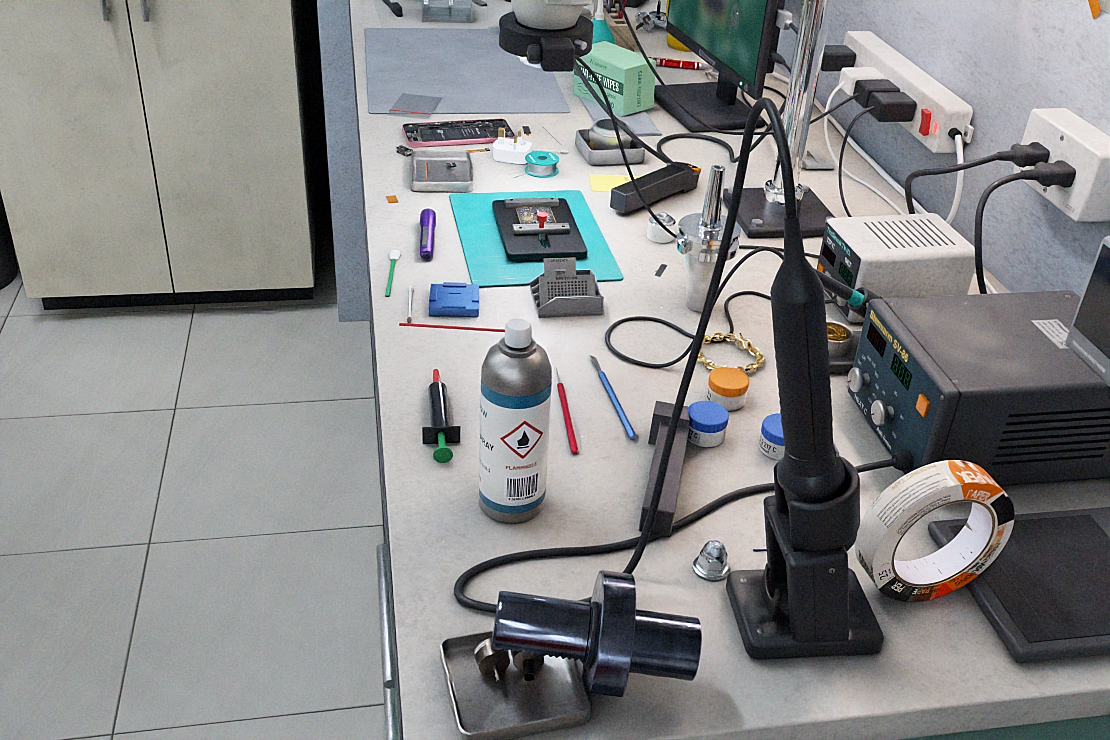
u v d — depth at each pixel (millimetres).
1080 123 1081
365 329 2549
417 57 1768
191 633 1761
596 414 983
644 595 799
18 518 1961
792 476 697
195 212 2402
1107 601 803
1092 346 733
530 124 1558
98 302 2555
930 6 1362
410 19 1943
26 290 2433
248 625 1782
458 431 930
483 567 807
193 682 1681
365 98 1607
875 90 1359
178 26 2185
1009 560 833
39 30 2144
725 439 962
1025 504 910
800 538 709
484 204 1325
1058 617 786
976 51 1269
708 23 1582
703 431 941
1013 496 918
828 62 1476
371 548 1945
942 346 910
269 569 1889
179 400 2279
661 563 828
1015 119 1201
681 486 905
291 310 2601
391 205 1315
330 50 2223
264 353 2442
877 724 727
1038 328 943
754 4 1449
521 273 1186
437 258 1211
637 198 1318
